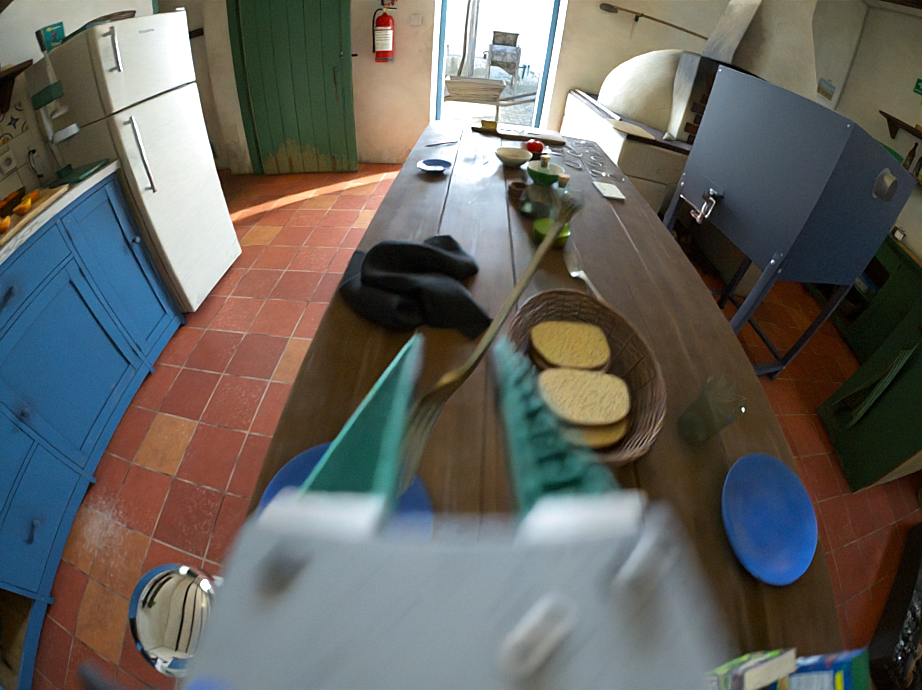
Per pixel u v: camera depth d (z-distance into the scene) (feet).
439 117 9.806
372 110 8.794
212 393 4.193
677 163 4.974
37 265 2.089
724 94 3.090
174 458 3.475
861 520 3.233
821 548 1.077
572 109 7.715
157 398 3.991
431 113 8.996
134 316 3.812
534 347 1.699
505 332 1.910
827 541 3.118
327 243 6.769
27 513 1.793
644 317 2.107
